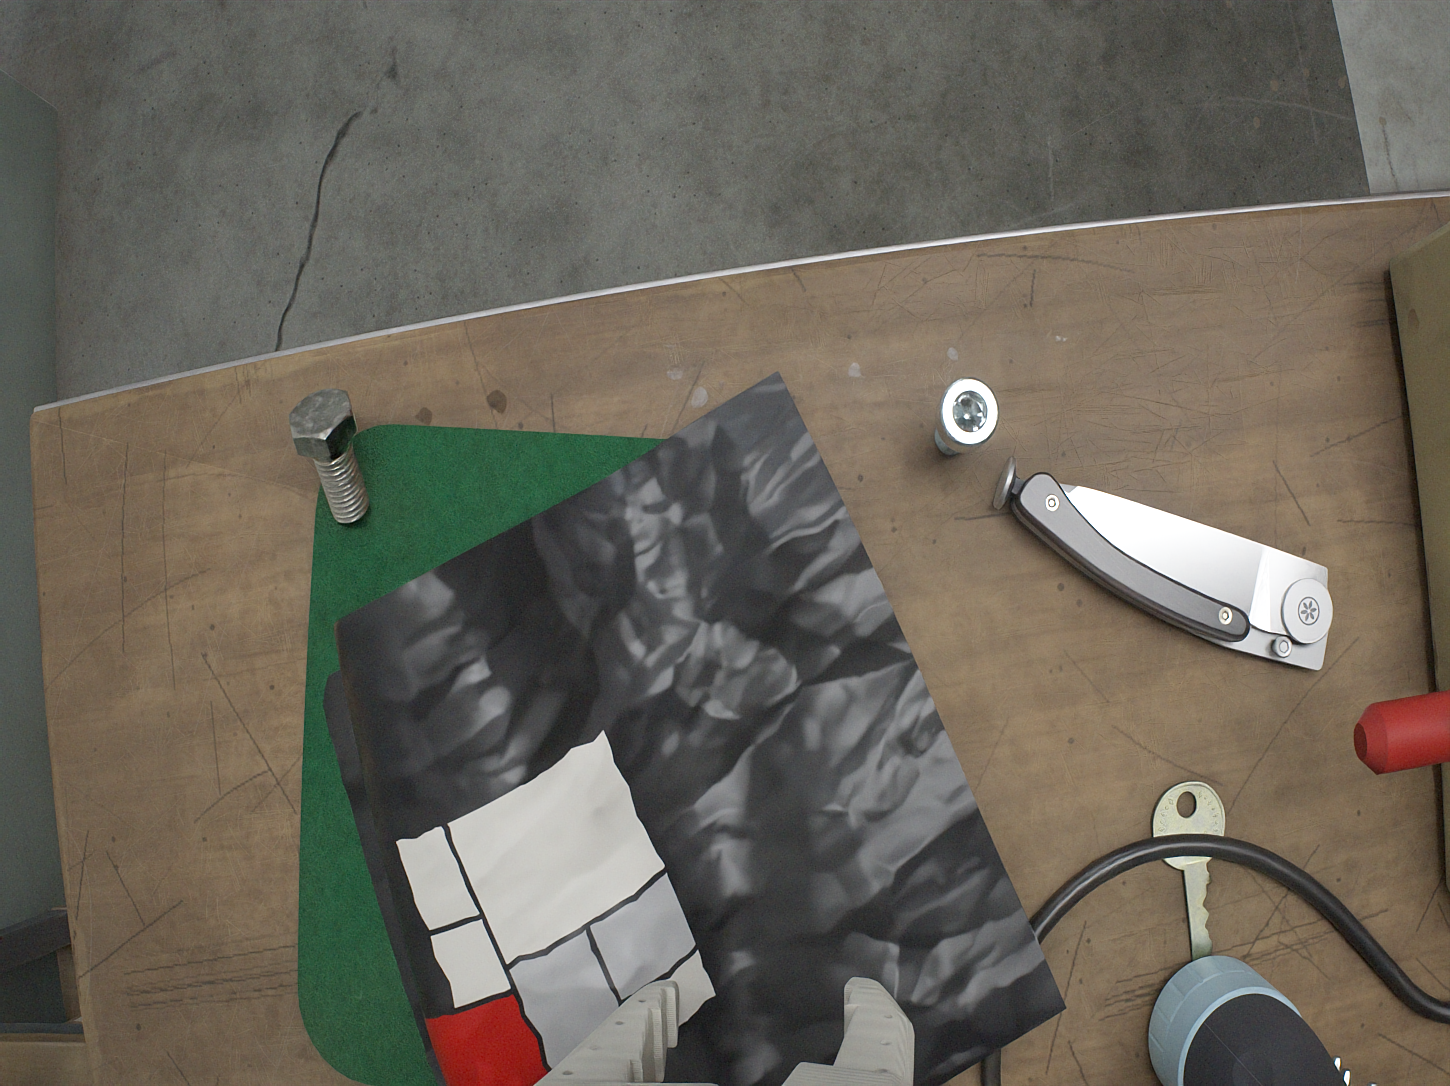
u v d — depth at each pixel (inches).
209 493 13.31
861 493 12.94
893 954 12.23
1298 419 12.74
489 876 11.44
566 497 12.96
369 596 13.02
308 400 12.17
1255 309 12.82
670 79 47.94
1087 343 12.90
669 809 12.45
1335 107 46.57
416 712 11.23
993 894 12.32
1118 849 12.51
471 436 13.04
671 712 12.63
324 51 48.78
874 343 13.01
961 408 11.58
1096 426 12.85
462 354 13.23
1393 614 12.59
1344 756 12.55
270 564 13.23
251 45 48.99
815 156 47.50
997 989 12.27
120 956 13.12
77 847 13.21
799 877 12.41
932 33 47.51
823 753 12.48
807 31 47.76
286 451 13.28
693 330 13.11
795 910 12.40
